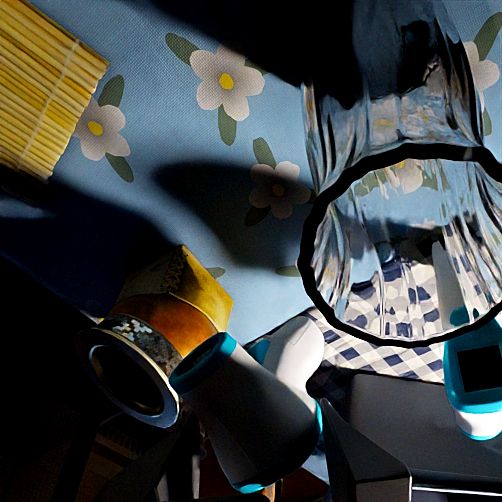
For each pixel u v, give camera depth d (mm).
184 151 295
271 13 238
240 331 423
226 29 243
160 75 259
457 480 397
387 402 451
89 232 337
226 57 254
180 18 238
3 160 282
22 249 344
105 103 269
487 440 456
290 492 2617
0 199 312
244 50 252
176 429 199
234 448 207
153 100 269
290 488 2579
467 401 280
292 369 253
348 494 172
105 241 344
